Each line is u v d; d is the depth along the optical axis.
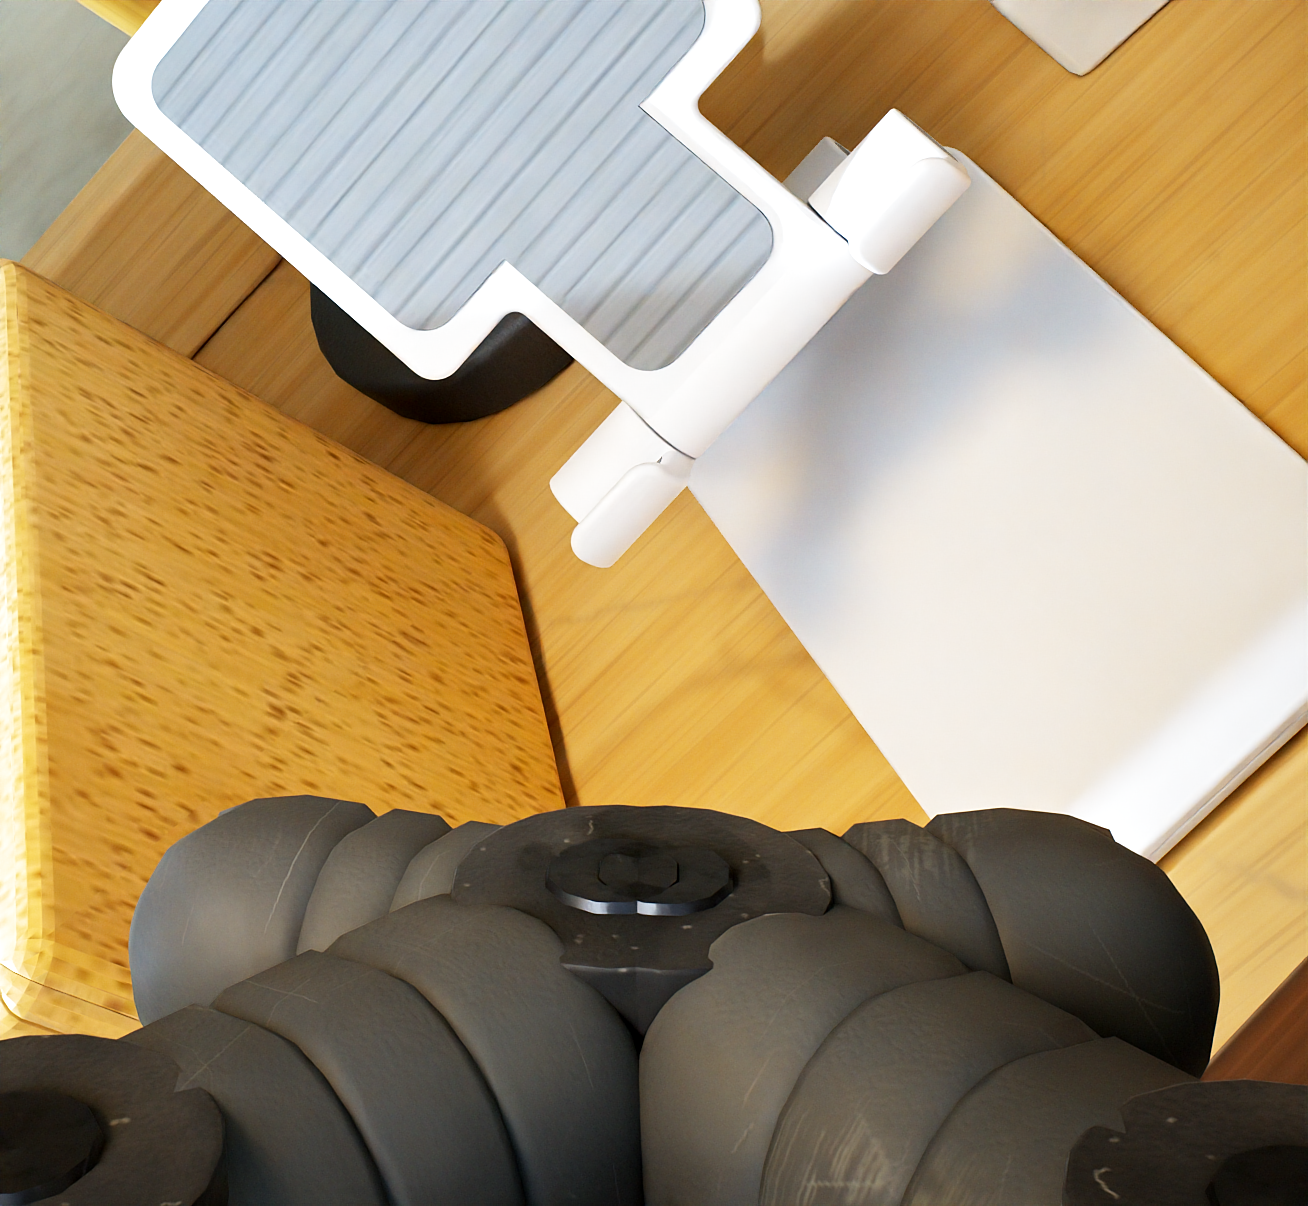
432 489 0.434
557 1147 0.113
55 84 0.505
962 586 0.334
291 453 0.375
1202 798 0.297
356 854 0.129
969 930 0.122
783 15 0.422
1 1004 0.274
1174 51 0.357
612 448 0.322
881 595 0.343
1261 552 0.305
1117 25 0.361
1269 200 0.334
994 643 0.326
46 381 0.339
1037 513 0.331
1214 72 0.350
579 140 0.316
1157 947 0.123
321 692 0.342
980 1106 0.105
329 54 0.321
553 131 0.317
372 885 0.127
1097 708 0.311
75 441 0.336
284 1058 0.111
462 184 0.320
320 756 0.333
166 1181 0.103
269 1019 0.114
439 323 0.323
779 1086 0.111
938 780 0.323
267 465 0.368
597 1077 0.115
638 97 0.314
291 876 0.129
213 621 0.334
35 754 0.293
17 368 0.337
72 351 0.348
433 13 0.318
